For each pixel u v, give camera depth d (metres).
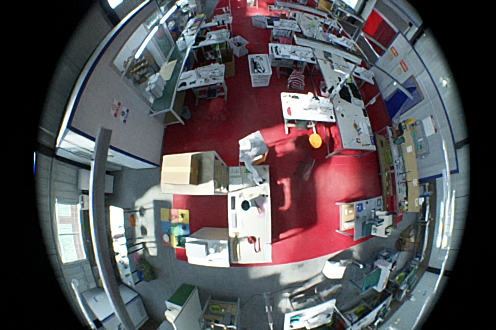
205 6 4.620
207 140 3.045
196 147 3.020
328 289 2.432
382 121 3.221
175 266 2.556
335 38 2.925
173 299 1.795
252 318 2.333
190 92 3.291
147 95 3.359
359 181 2.882
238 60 3.477
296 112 2.333
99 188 0.327
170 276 2.497
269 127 3.091
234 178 2.114
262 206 2.053
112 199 2.783
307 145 3.025
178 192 1.358
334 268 2.216
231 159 2.971
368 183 2.870
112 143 1.393
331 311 1.675
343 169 2.934
